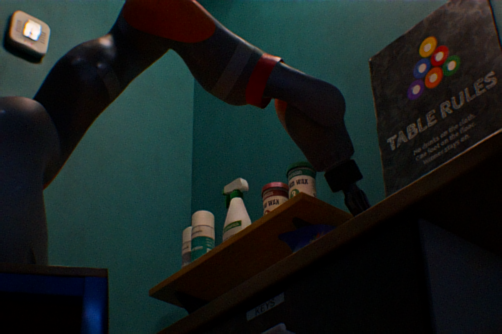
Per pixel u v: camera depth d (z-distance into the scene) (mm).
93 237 2593
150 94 3034
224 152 2872
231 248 2295
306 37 2741
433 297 1187
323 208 2151
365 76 2438
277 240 2267
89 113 1764
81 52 1769
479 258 1311
